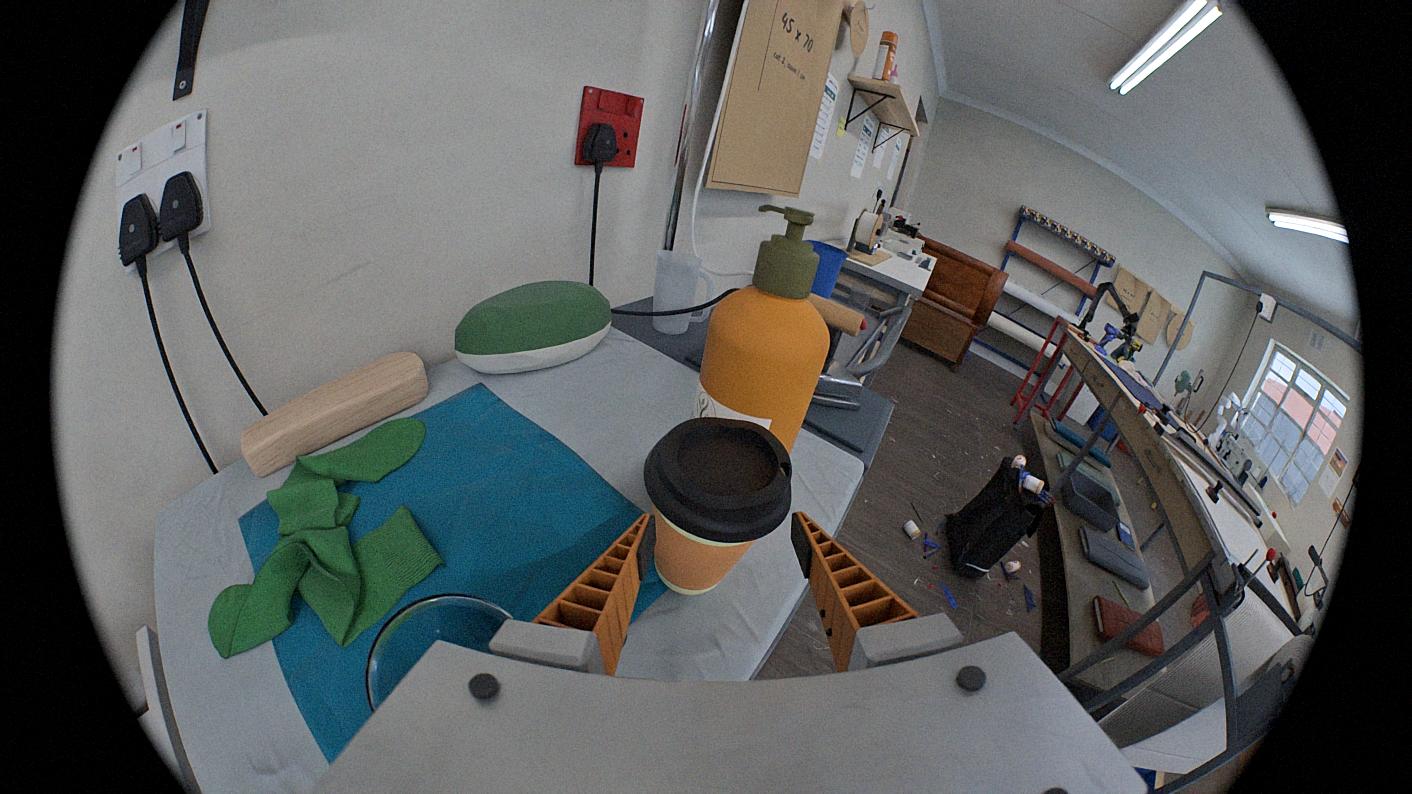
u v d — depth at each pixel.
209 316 0.149
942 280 2.782
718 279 0.991
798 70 0.683
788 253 0.199
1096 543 1.123
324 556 0.162
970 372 3.136
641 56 0.455
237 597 0.107
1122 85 0.864
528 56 0.331
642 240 0.687
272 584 0.122
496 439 0.319
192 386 0.151
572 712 0.050
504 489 0.277
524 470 0.298
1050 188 2.535
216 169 0.108
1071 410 2.859
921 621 0.074
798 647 0.984
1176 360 2.099
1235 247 1.030
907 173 3.098
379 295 0.340
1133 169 1.716
